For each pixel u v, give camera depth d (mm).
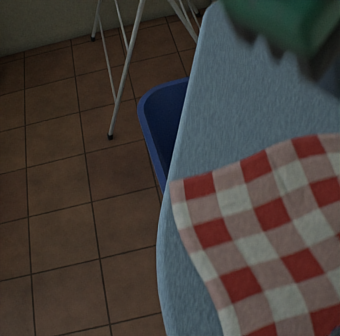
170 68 1928
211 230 455
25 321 1355
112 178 1631
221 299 413
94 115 1821
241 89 564
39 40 2106
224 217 462
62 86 1944
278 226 449
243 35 174
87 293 1389
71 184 1637
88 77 1957
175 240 455
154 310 1334
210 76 584
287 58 588
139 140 1718
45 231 1535
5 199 1632
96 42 2092
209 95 564
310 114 529
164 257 447
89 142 1741
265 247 438
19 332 1336
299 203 461
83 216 1553
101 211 1556
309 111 531
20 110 1891
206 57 606
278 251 434
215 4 673
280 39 151
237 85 569
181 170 504
